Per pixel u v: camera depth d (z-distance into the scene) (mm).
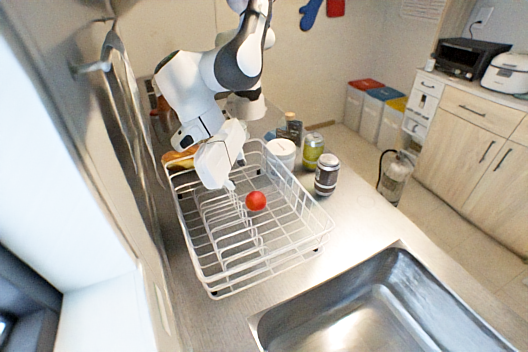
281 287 557
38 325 248
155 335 272
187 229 657
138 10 1484
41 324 249
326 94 2545
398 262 649
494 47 1397
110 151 403
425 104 1744
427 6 1873
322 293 591
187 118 528
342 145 2499
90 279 306
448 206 1821
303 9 1898
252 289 556
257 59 490
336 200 764
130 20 1497
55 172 215
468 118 1482
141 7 1482
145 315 284
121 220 342
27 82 169
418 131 1915
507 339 448
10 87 167
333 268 589
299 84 2344
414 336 609
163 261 558
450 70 1601
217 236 673
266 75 2153
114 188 359
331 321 658
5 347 235
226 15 1736
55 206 232
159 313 366
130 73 477
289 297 538
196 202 703
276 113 1208
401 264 644
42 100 183
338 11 2024
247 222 649
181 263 609
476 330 486
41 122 188
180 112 528
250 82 499
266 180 843
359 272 624
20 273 241
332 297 641
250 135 1060
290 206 751
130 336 264
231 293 525
